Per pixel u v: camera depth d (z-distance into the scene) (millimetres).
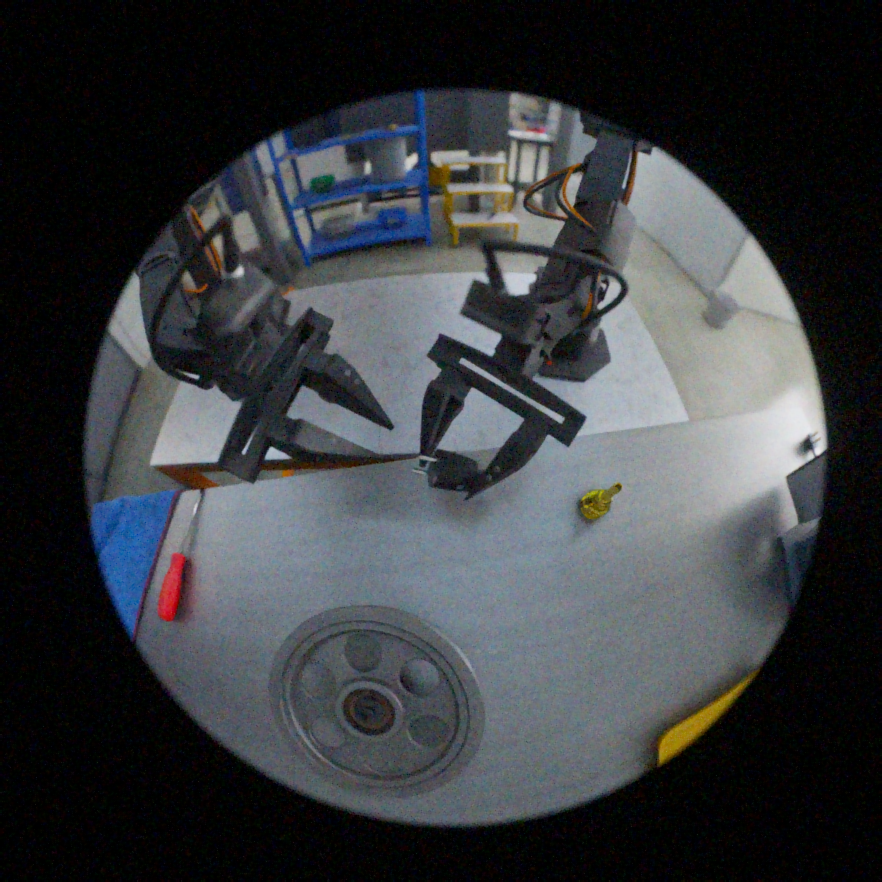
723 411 1449
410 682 279
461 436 479
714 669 258
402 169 1572
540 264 1981
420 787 173
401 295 631
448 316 597
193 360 185
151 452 1349
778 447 397
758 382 1576
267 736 234
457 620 309
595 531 348
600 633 297
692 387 1515
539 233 2225
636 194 2280
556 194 226
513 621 308
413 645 242
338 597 318
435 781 176
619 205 194
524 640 298
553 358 537
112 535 298
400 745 200
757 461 385
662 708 246
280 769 213
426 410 273
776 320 2020
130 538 316
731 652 264
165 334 163
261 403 222
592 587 320
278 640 292
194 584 311
